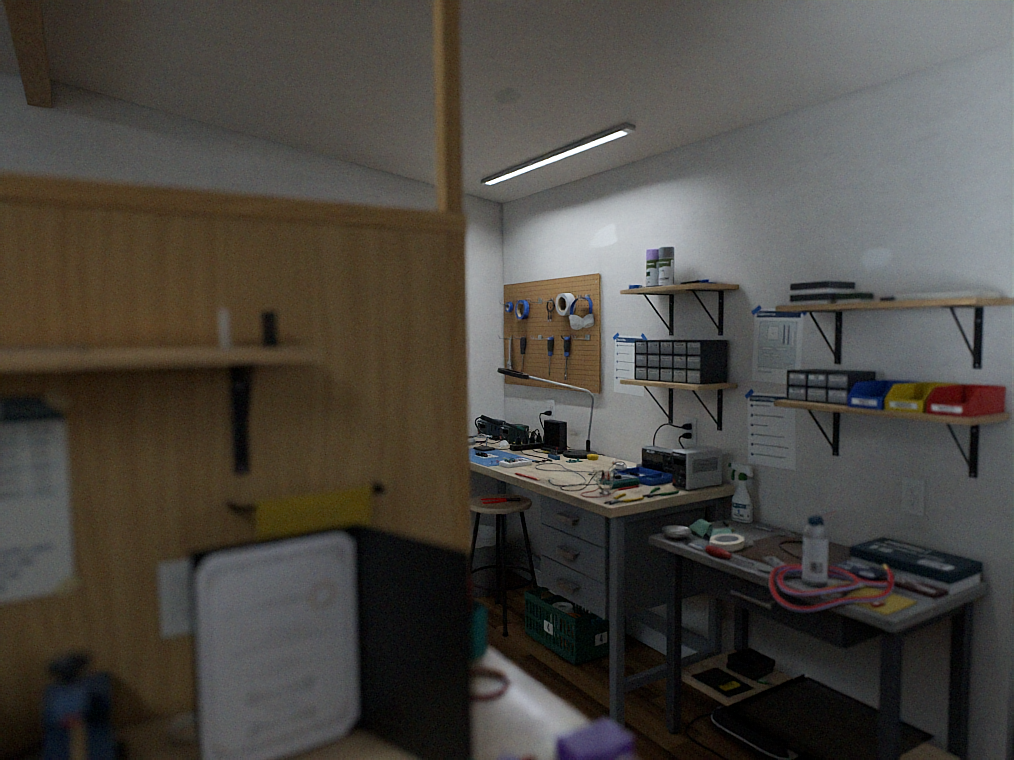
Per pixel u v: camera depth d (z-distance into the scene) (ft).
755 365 8.851
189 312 3.459
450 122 4.180
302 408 3.778
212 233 3.494
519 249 13.456
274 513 3.531
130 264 3.313
